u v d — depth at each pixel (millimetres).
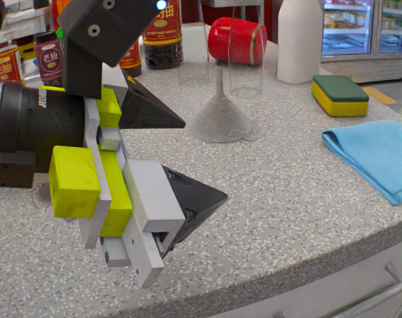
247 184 357
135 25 161
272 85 586
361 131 403
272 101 528
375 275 382
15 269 263
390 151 386
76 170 156
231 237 295
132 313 237
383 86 2972
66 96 190
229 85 591
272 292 278
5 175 161
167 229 170
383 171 349
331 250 275
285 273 268
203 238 296
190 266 270
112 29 156
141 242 162
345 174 362
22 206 337
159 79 634
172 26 638
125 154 213
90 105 189
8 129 159
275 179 361
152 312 243
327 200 328
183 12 3109
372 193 331
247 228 303
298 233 294
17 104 164
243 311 318
